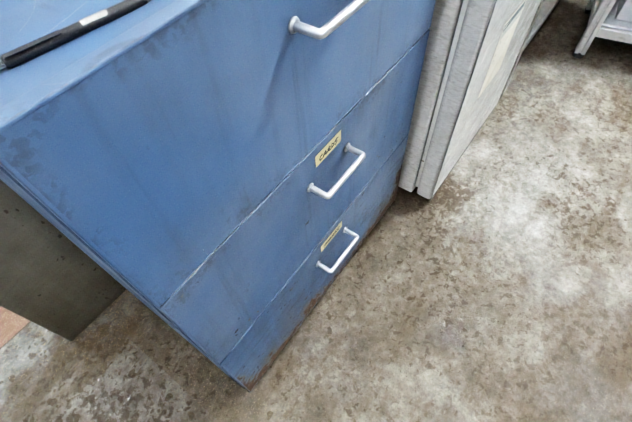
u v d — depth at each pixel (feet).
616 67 5.266
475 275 3.687
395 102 2.631
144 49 0.953
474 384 3.157
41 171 0.889
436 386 3.164
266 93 1.431
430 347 3.339
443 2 2.522
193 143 1.246
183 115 1.156
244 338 2.413
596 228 3.899
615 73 5.198
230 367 2.453
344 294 3.652
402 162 3.550
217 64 1.170
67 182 0.954
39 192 0.907
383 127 2.673
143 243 1.278
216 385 3.261
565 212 4.024
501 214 4.053
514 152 4.518
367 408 3.101
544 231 3.912
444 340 3.365
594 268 3.661
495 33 2.758
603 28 5.023
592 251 3.760
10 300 2.833
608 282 3.577
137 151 1.082
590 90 5.038
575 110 4.849
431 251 3.856
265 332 2.688
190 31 1.037
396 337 3.402
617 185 4.178
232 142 1.405
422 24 2.361
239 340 2.371
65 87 0.844
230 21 1.132
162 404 3.201
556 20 5.960
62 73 0.865
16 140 0.814
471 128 3.993
